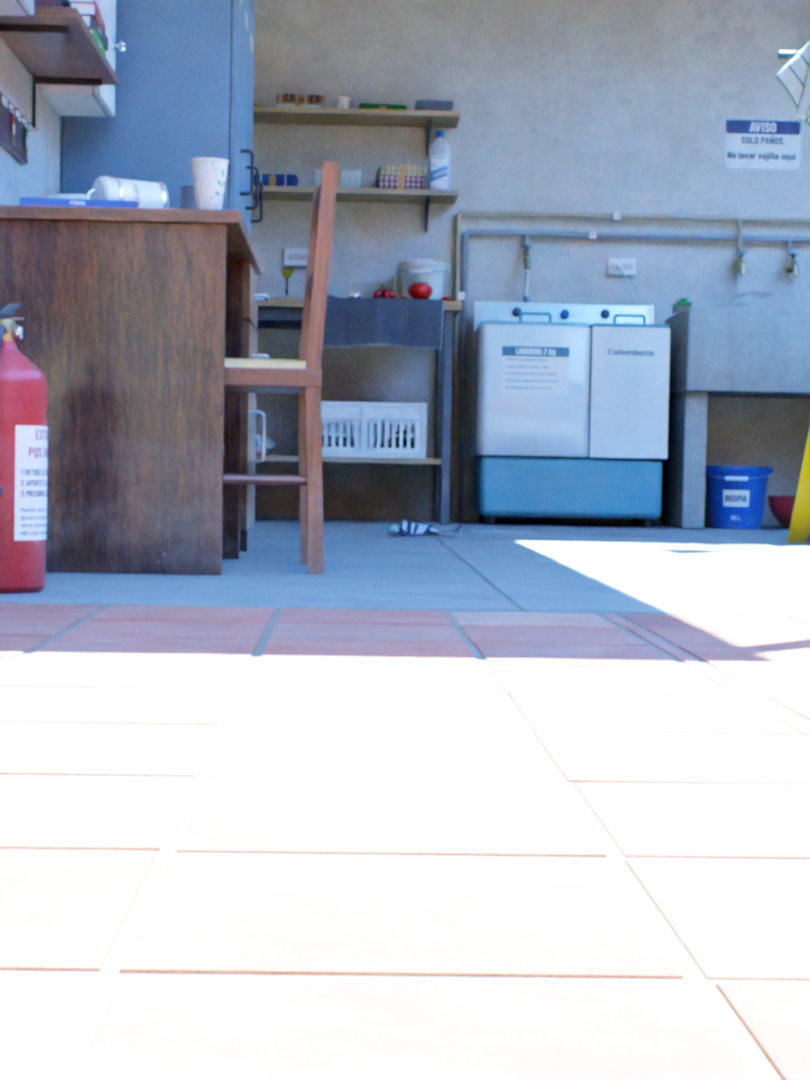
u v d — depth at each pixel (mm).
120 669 2168
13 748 1565
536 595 3529
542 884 1096
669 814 1325
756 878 1121
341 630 2723
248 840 1207
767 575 4348
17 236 3932
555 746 1634
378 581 3867
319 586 3675
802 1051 788
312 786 1410
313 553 4069
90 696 1922
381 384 8028
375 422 7900
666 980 904
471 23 7977
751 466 7635
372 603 3251
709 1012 852
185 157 5074
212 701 1897
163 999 851
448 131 7993
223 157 5077
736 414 8078
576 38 7993
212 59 5066
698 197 8035
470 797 1375
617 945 959
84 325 3944
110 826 1243
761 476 7671
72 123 5061
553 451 7560
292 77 7964
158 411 3956
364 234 8000
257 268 4841
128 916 1011
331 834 1230
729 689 2090
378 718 1793
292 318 7453
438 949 944
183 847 1182
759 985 888
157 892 1056
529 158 8007
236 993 862
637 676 2194
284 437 8024
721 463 8085
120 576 3875
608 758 1572
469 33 7978
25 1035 792
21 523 3313
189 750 1572
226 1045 785
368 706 1879
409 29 7970
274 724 1741
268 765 1509
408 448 7562
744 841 1233
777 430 8086
